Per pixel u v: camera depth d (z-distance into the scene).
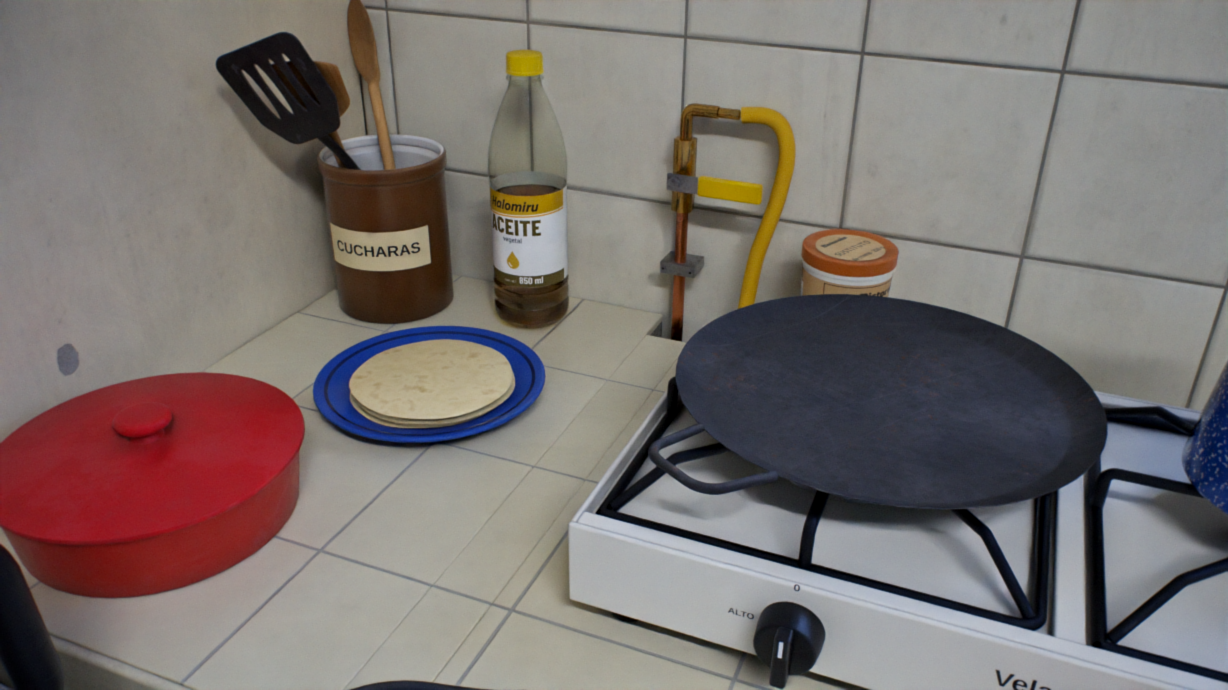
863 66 0.847
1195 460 0.581
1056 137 0.812
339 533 0.704
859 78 0.853
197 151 0.857
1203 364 0.847
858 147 0.877
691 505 0.621
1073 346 0.881
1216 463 0.562
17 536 0.623
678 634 0.622
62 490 0.638
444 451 0.798
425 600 0.645
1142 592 0.557
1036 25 0.782
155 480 0.647
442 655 0.603
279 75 0.843
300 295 1.023
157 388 0.755
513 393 0.858
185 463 0.664
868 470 0.591
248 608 0.636
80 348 0.783
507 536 0.704
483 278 1.098
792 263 0.949
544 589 0.656
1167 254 0.818
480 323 1.001
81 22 0.729
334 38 0.997
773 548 0.586
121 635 0.613
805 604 0.546
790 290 0.963
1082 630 0.518
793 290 0.961
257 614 0.631
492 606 0.641
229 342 0.938
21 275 0.723
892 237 0.903
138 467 0.658
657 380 0.904
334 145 0.897
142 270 0.825
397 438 0.777
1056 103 0.803
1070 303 0.866
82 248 0.767
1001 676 0.517
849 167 0.890
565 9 0.926
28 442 0.690
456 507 0.733
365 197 0.931
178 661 0.595
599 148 0.975
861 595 0.537
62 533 0.607
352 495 0.744
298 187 0.989
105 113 0.763
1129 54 0.766
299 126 0.866
